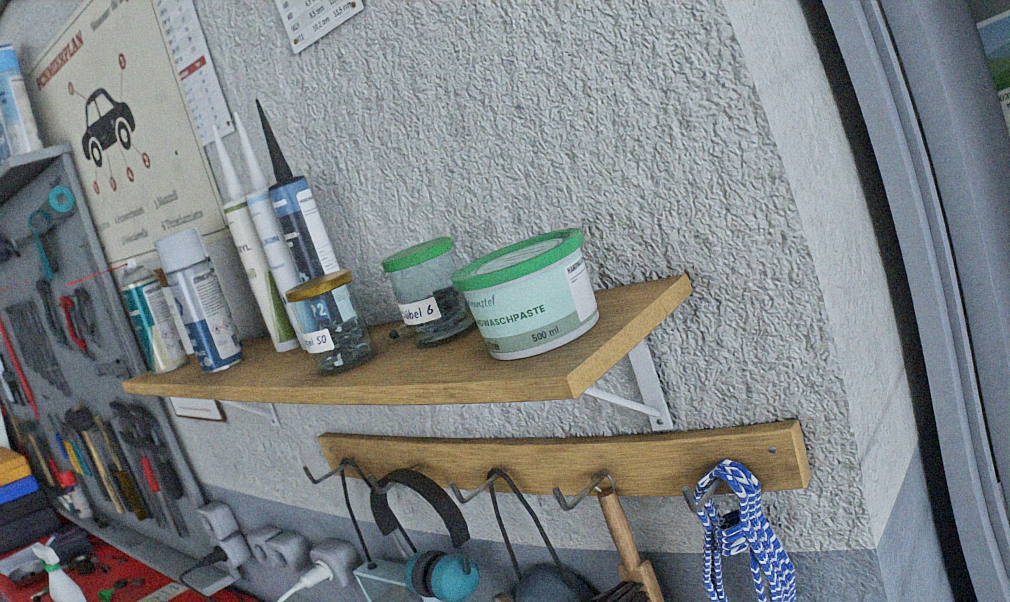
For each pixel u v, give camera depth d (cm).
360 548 115.7
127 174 146.4
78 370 189.4
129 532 192.9
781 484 60.2
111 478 182.6
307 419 118.0
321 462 117.9
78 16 150.2
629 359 74.0
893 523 58.9
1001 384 68.1
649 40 67.2
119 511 186.8
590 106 72.8
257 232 105.8
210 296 106.6
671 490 69.3
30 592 175.2
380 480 95.3
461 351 72.3
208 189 124.9
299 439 121.2
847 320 61.0
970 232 70.5
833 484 58.4
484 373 62.6
